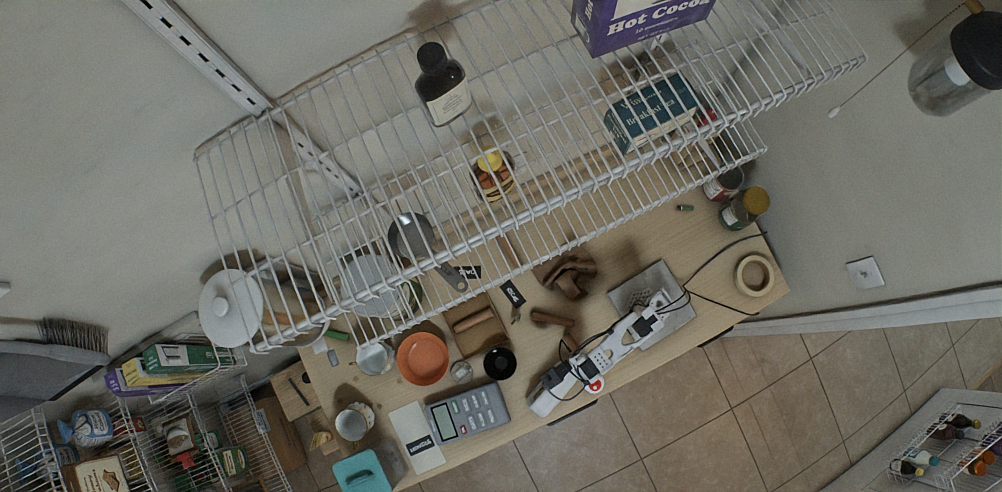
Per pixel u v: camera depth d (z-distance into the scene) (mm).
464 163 471
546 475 2062
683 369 2100
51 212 418
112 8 271
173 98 412
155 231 605
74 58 284
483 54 625
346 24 456
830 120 890
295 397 1844
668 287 1233
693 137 484
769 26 503
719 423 2054
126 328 832
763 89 1065
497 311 1262
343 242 1031
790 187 1146
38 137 322
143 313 819
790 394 2053
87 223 486
